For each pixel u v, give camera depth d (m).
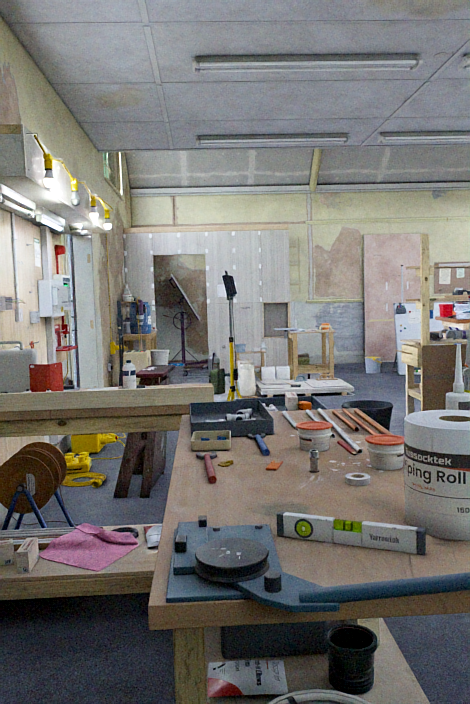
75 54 4.869
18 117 4.490
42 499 3.207
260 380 9.700
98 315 7.621
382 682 1.624
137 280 10.352
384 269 11.817
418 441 1.090
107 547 2.807
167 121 6.748
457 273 11.960
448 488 1.057
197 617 0.869
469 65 5.357
